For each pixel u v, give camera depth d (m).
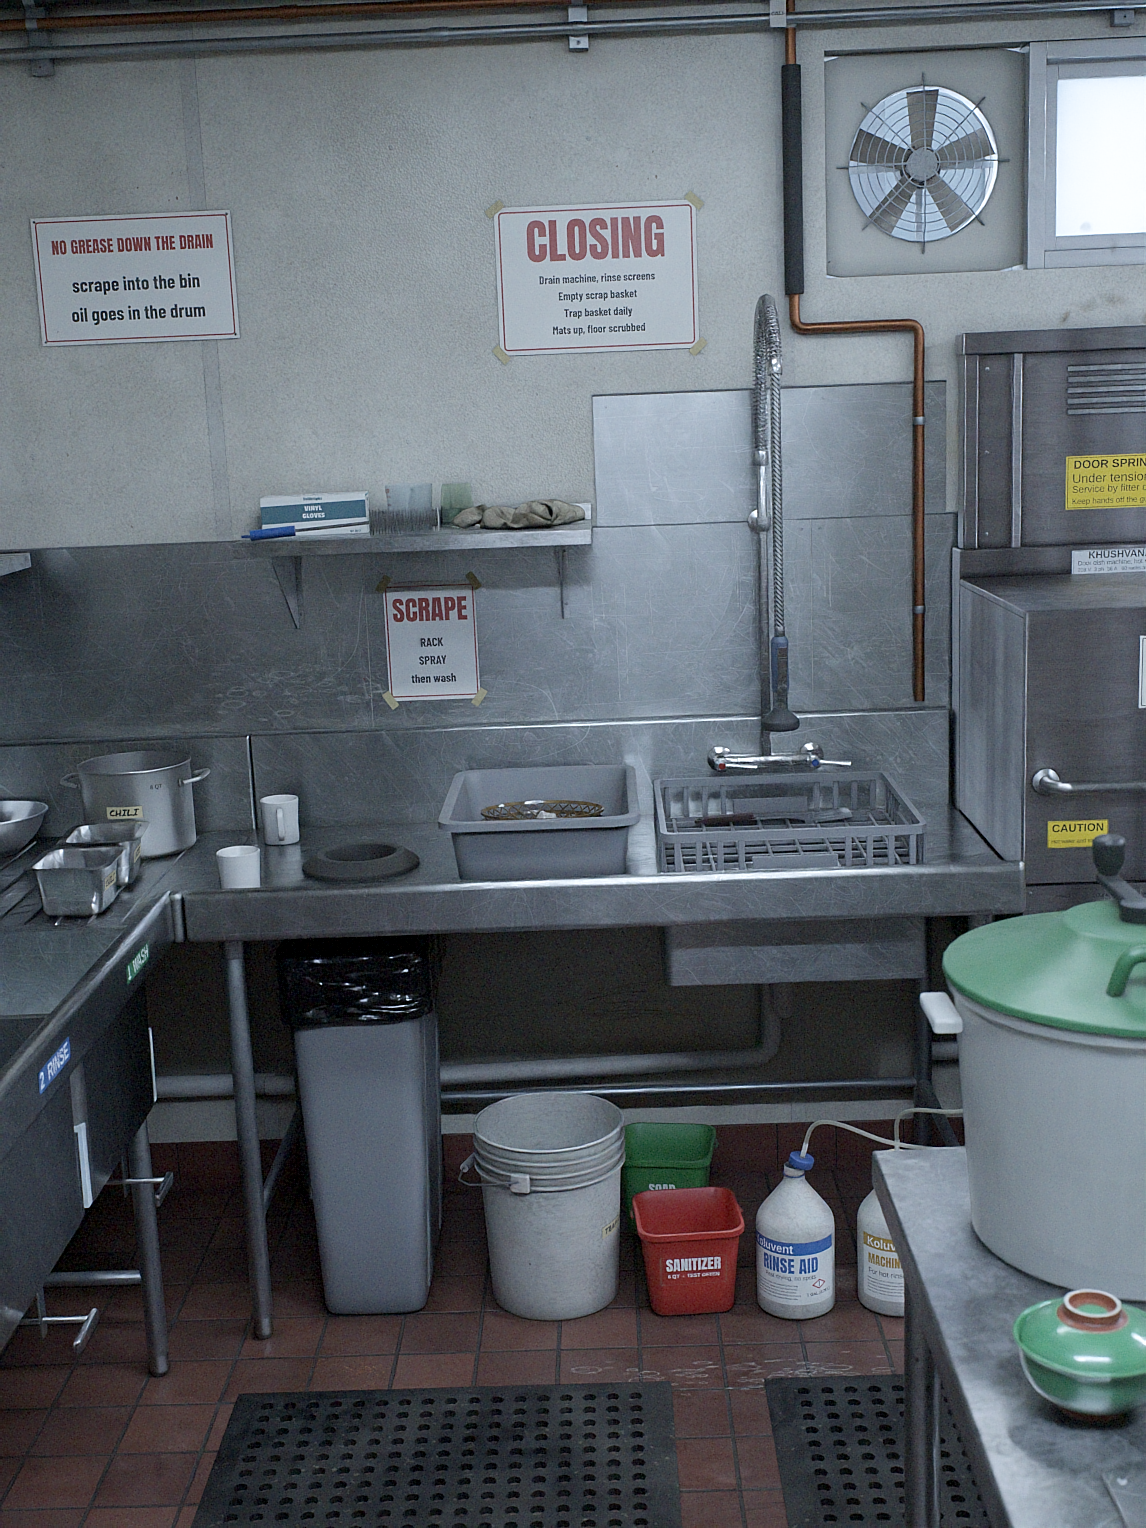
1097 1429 1.541
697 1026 4.121
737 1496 2.967
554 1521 2.902
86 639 3.957
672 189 3.746
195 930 3.302
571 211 3.754
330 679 3.967
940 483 3.858
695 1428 3.167
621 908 3.281
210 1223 4.044
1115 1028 1.662
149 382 3.843
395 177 3.749
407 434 3.857
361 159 3.743
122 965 2.953
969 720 3.753
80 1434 3.228
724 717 3.945
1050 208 3.787
